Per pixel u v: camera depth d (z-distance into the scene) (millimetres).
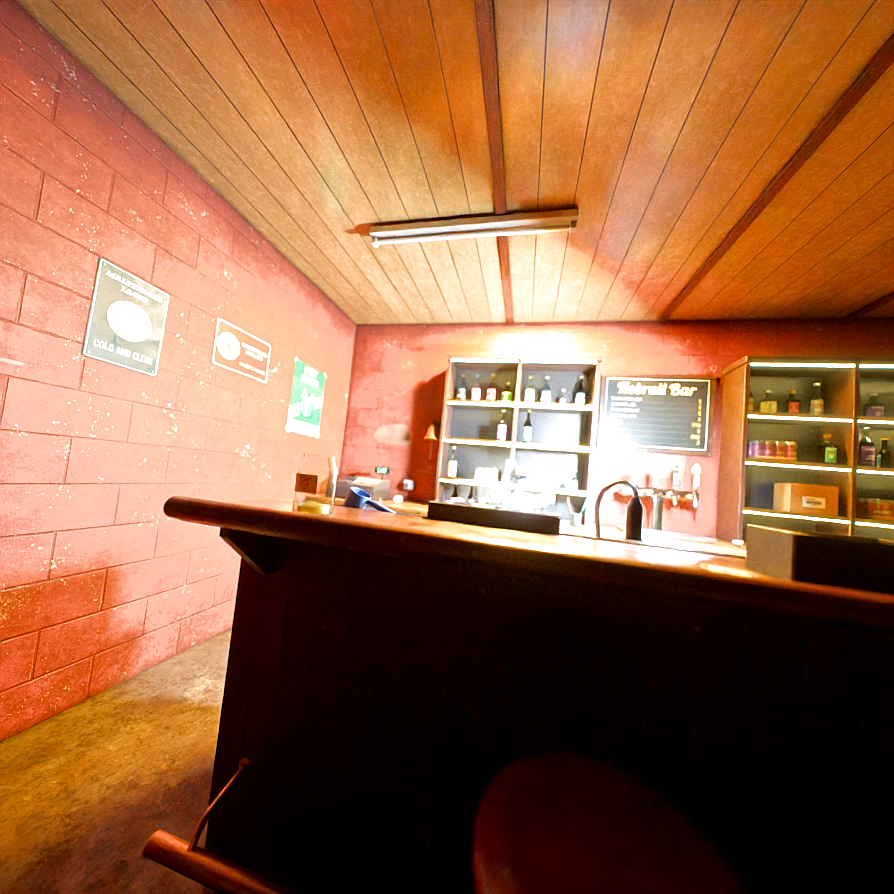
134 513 1672
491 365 3061
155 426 1733
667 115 1332
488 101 1325
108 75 1387
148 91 1434
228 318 2090
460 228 1956
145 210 1610
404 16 1118
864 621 501
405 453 3337
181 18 1180
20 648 1322
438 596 914
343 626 971
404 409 3377
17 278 1234
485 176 1679
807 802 700
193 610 2024
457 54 1205
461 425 3212
